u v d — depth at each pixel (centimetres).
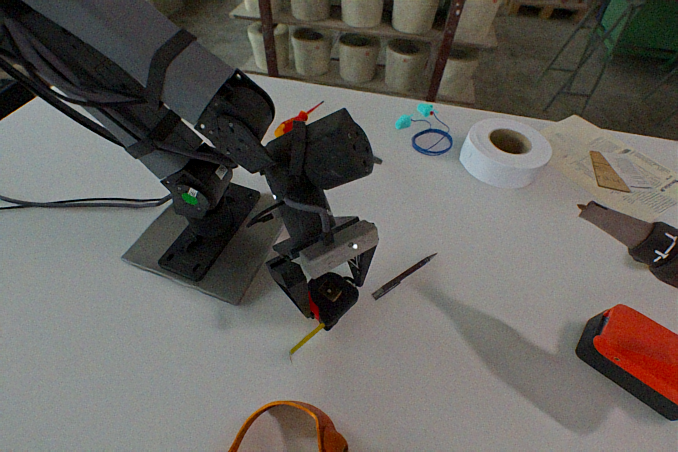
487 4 117.8
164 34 28.7
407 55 137.7
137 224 53.9
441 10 148.6
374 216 56.2
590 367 41.4
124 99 29.8
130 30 26.5
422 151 66.7
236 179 61.0
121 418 36.7
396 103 78.5
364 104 77.9
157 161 37.3
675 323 45.3
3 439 35.3
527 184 61.1
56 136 67.7
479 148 60.0
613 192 61.1
